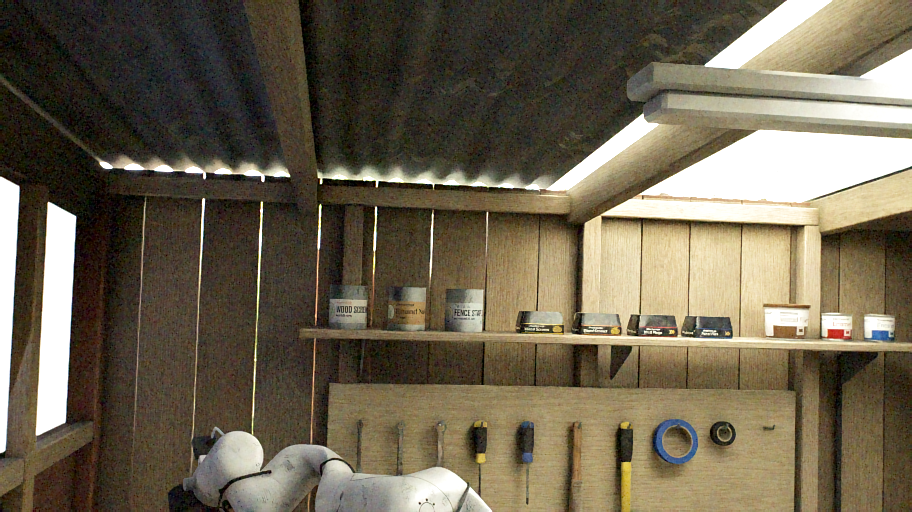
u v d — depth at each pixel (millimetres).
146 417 2091
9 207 1668
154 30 1230
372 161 2102
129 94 1580
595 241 2216
